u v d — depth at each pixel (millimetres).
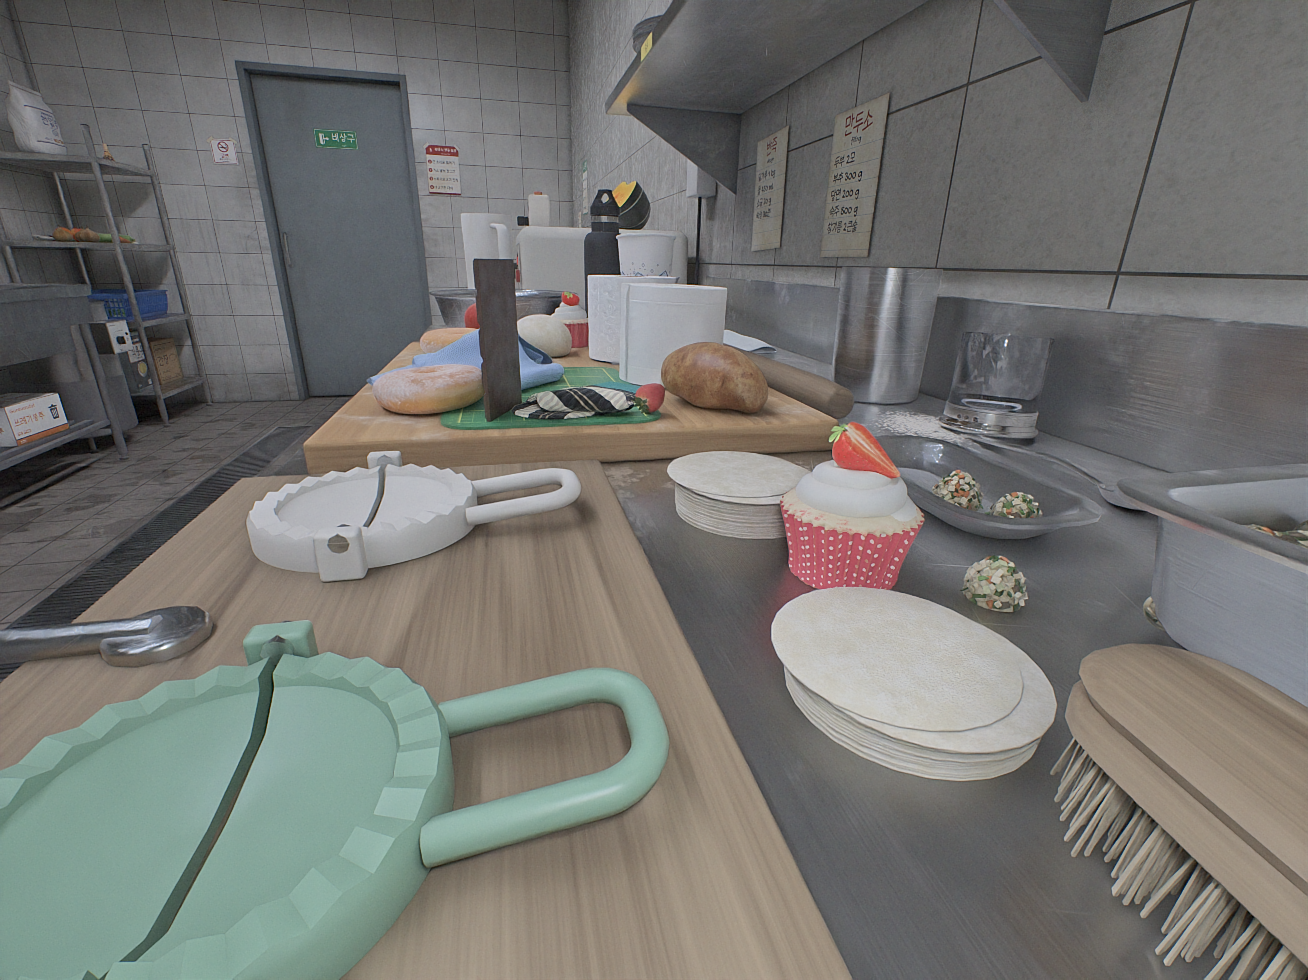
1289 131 418
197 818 147
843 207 957
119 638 211
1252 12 434
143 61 3591
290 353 4311
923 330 683
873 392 703
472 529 316
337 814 146
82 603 1826
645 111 1262
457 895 135
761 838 149
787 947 126
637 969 121
